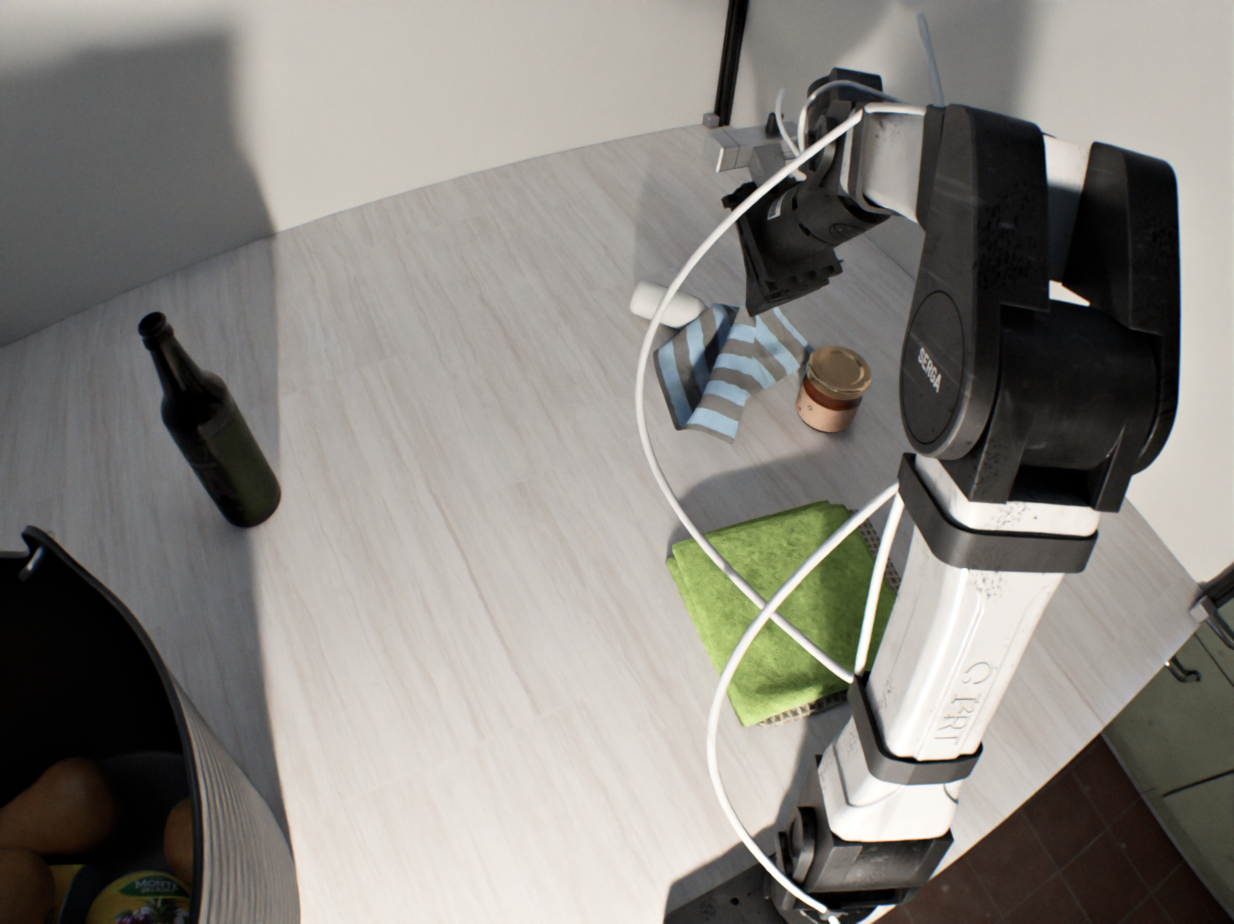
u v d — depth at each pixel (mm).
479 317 754
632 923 425
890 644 310
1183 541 599
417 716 503
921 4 643
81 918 347
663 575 584
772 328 703
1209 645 911
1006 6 556
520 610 560
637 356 730
